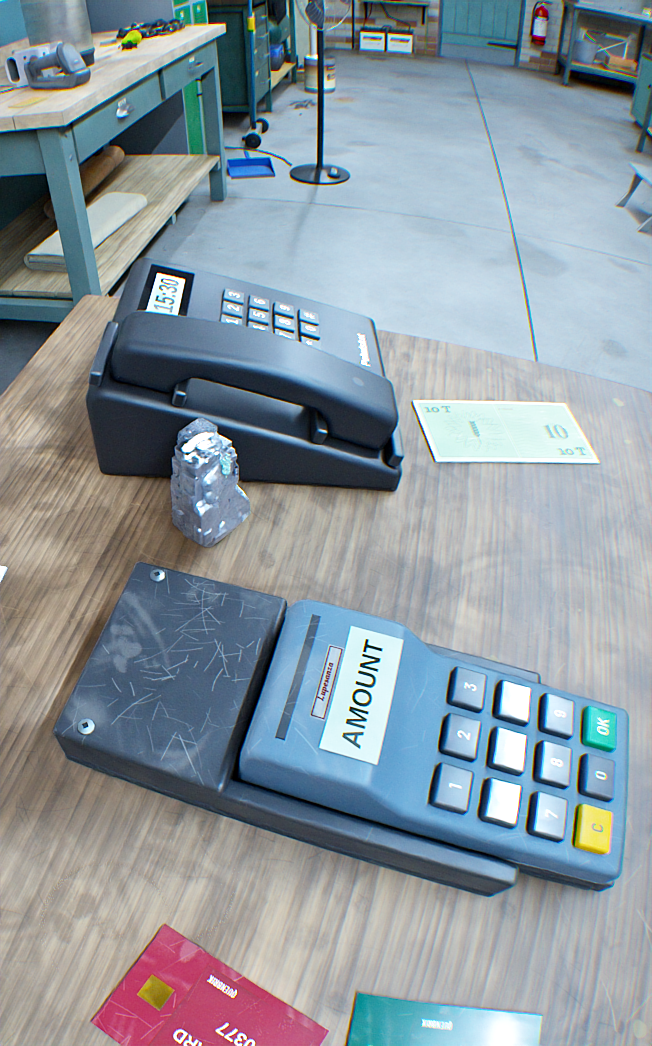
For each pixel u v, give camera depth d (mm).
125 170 2674
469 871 218
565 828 208
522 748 228
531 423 389
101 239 2135
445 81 4166
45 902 274
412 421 413
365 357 429
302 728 243
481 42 4573
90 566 388
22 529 417
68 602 375
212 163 2577
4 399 510
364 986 224
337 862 259
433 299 2039
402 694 247
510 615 311
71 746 293
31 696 342
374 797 226
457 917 231
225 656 294
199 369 353
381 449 365
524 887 229
